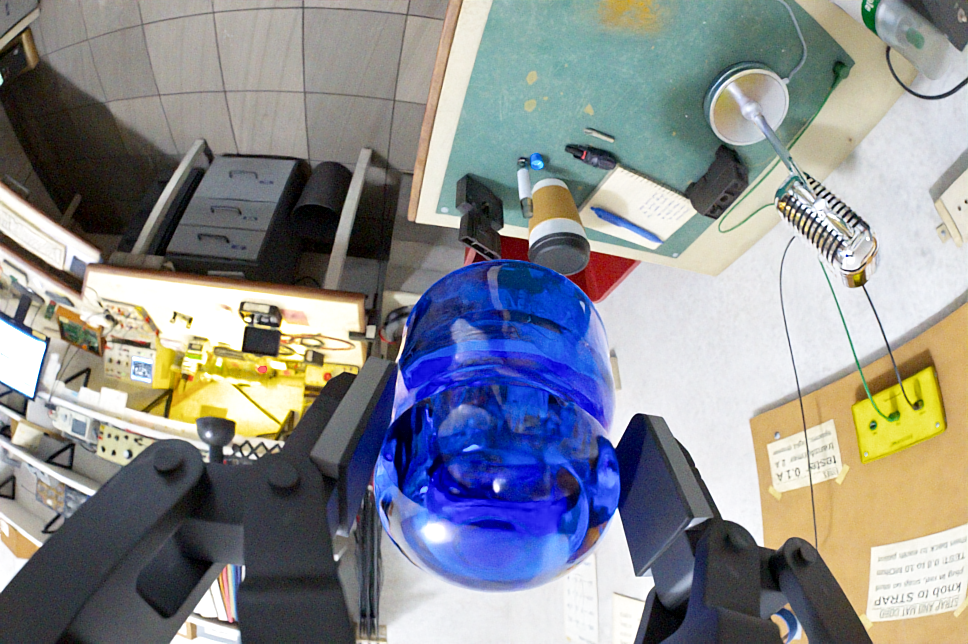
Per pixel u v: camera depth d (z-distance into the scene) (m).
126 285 0.866
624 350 0.896
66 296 0.902
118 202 1.448
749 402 0.509
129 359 1.166
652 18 0.249
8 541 0.418
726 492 0.511
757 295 0.520
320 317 1.061
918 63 0.172
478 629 1.241
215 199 1.197
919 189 0.232
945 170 0.186
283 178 1.318
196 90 1.037
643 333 0.828
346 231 1.194
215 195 1.204
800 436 0.385
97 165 1.192
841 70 0.225
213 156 1.337
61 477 0.734
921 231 0.236
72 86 0.771
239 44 0.924
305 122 1.269
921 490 0.183
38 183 1.038
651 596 0.060
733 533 0.051
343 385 0.080
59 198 1.261
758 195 0.431
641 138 0.371
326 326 1.113
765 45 0.244
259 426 1.430
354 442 0.061
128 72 0.856
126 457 0.927
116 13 0.618
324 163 1.444
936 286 0.217
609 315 0.984
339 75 1.111
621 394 0.881
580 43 0.280
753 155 0.370
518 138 0.379
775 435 0.428
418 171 0.421
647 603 0.059
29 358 0.782
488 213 0.427
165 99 1.026
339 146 1.391
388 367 0.084
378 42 1.017
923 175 0.222
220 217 1.169
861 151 0.315
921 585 0.124
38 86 0.656
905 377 0.244
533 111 0.349
